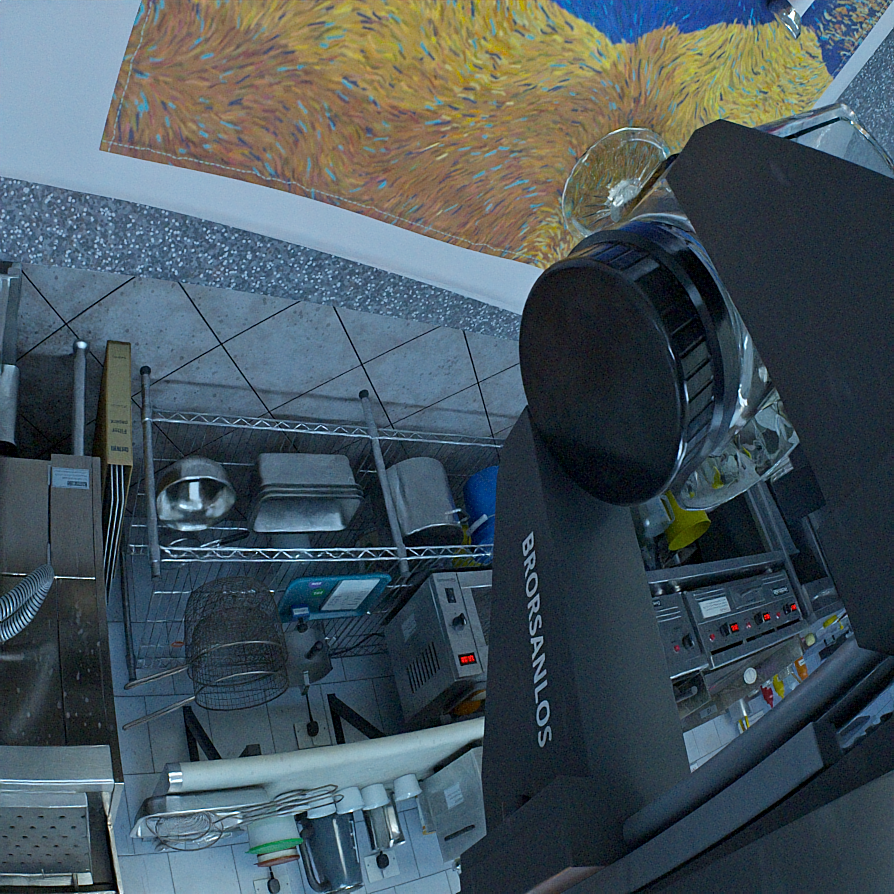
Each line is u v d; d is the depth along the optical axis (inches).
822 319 3.10
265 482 69.78
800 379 3.17
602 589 5.01
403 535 78.69
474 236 15.63
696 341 4.53
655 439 4.69
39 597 40.01
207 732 74.04
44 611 43.51
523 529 5.47
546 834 3.77
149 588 78.84
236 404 73.79
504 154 14.09
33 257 12.29
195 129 11.16
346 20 10.68
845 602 2.37
